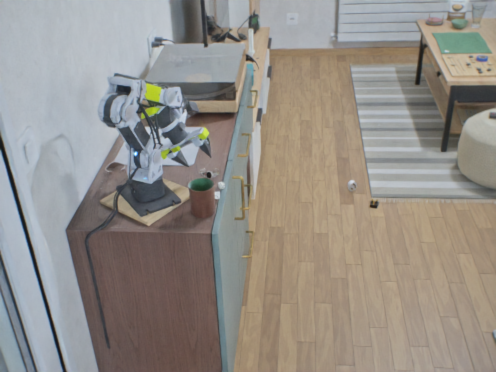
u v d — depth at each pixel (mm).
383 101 4186
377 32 4817
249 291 2620
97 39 1924
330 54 5000
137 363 1932
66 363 1693
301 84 4519
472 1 4628
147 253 1689
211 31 3151
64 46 1659
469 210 3058
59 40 1624
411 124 3874
